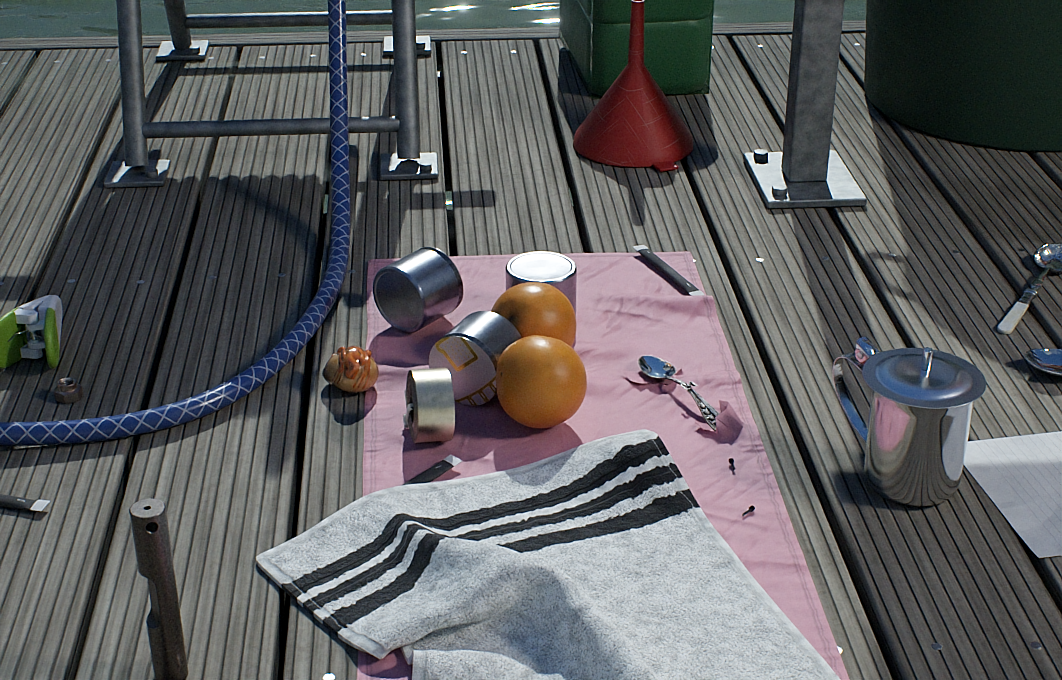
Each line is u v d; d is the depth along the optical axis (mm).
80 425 1184
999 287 1429
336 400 1252
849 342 1338
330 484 1148
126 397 1254
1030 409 1243
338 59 1536
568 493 1124
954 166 1678
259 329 1355
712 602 1022
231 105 1830
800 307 1393
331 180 1511
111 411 1235
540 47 2024
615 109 1674
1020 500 1132
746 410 1239
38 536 1091
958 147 1726
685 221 1551
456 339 1216
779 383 1283
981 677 967
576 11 1877
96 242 1504
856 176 1652
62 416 1229
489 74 1926
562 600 975
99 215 1559
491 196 1603
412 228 1536
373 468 1166
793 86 1575
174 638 944
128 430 1193
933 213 1571
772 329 1358
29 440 1178
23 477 1154
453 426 1169
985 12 1645
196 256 1480
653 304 1380
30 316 1287
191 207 1578
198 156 1693
